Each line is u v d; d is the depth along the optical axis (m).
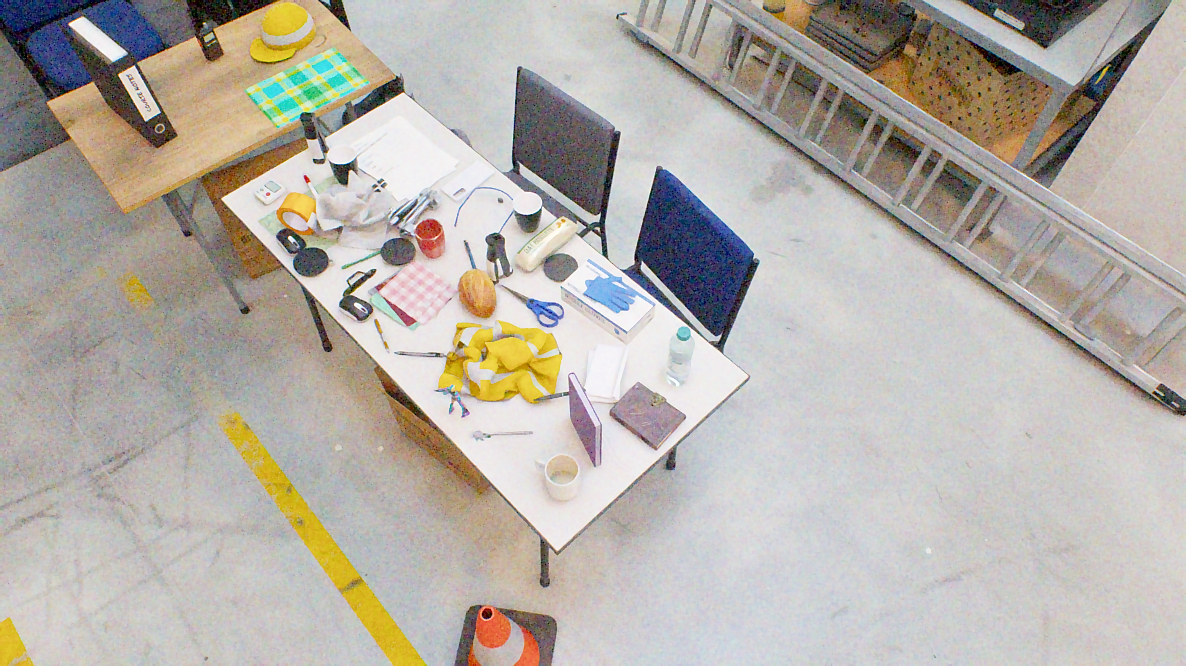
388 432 2.942
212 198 3.158
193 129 2.716
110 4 3.202
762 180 3.589
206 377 3.060
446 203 2.548
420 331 2.297
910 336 3.161
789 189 3.562
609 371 2.195
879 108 3.284
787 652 2.546
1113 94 3.067
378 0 4.249
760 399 3.015
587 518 2.009
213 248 3.385
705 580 2.663
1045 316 3.123
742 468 2.870
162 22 3.662
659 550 2.715
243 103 2.782
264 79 2.846
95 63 2.497
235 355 3.112
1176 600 2.633
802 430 2.949
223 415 2.977
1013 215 3.484
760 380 3.057
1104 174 3.267
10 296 3.255
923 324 3.191
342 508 2.791
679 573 2.675
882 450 2.908
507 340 2.222
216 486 2.833
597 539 2.735
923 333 3.169
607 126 2.611
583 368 2.234
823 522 2.767
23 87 3.450
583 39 4.088
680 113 3.811
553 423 2.146
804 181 3.586
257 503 2.800
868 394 3.027
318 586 2.651
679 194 2.465
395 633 2.573
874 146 3.699
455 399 2.096
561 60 4.005
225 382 3.050
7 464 2.876
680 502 2.804
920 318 3.206
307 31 2.925
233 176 3.219
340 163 2.494
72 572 2.676
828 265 3.343
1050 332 3.172
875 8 3.682
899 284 3.292
